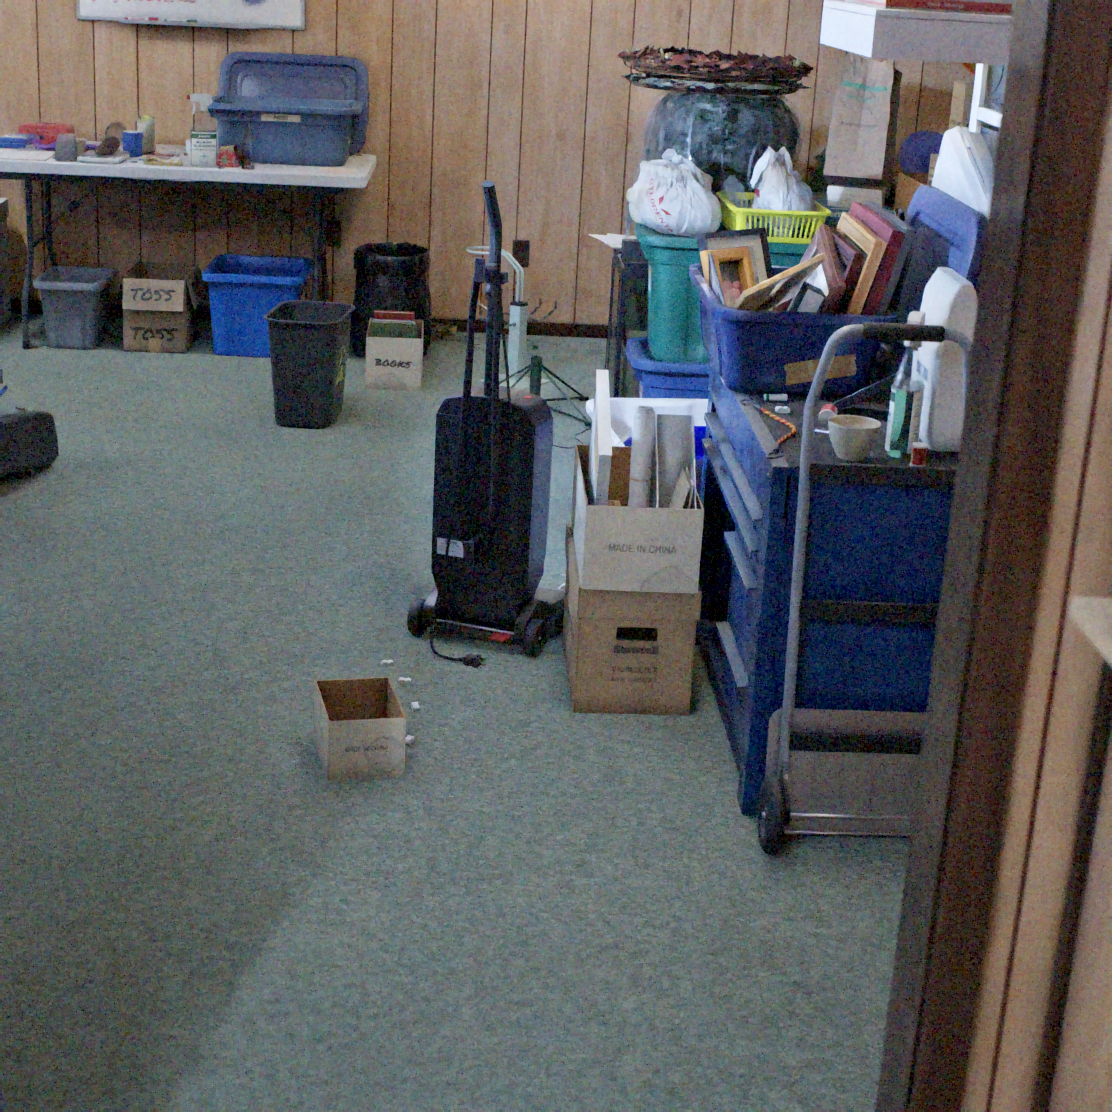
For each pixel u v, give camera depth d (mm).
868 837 3596
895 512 3470
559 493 5718
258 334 7253
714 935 3208
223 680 4170
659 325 5739
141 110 7616
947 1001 2016
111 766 3717
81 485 5533
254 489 5588
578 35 7588
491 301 4206
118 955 3041
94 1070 2733
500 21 7558
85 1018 2861
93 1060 2757
